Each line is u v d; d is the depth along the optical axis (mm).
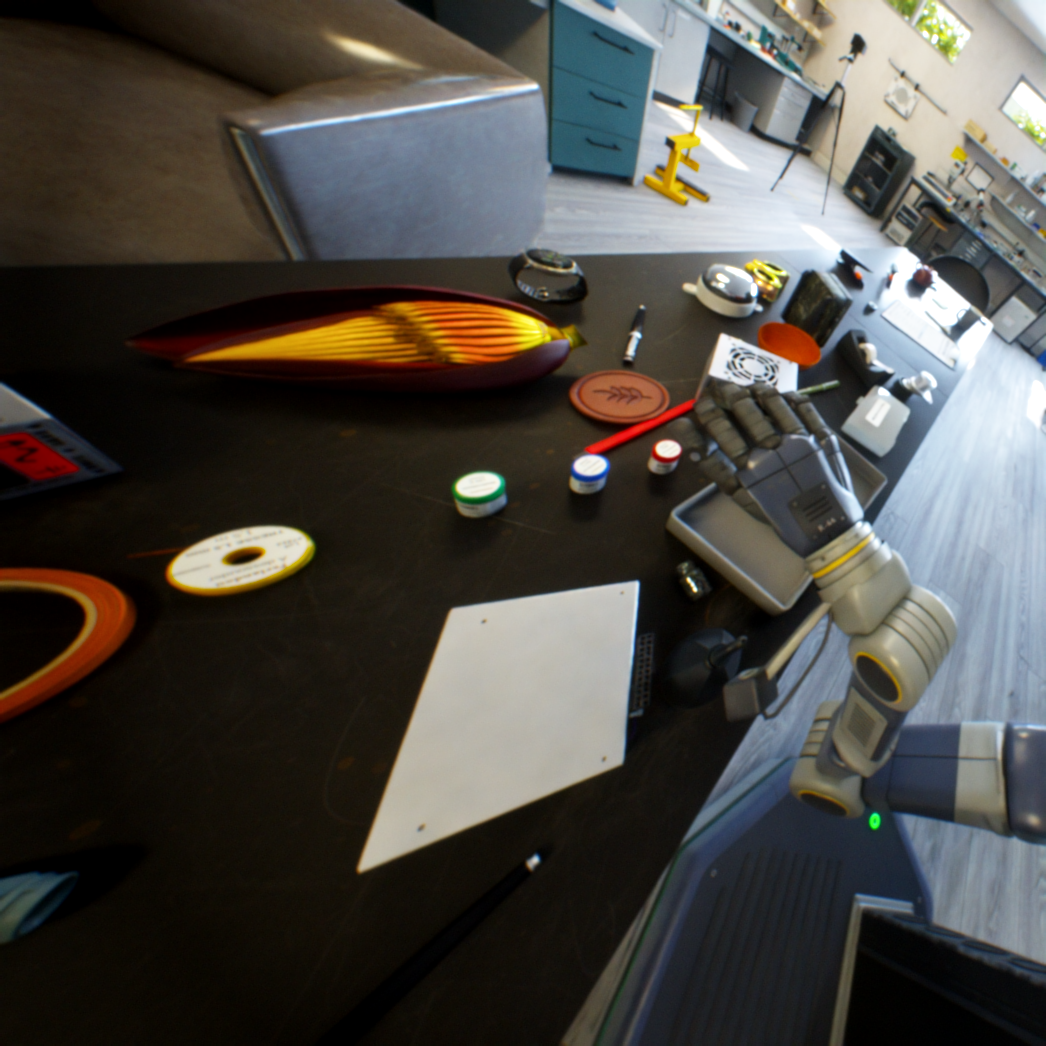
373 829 175
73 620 194
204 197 538
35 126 472
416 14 741
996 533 1945
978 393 3110
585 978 212
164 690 196
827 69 4667
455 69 764
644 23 2635
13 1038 141
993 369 3803
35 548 199
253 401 278
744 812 611
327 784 204
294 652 224
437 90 632
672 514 370
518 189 890
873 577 258
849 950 571
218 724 198
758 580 407
